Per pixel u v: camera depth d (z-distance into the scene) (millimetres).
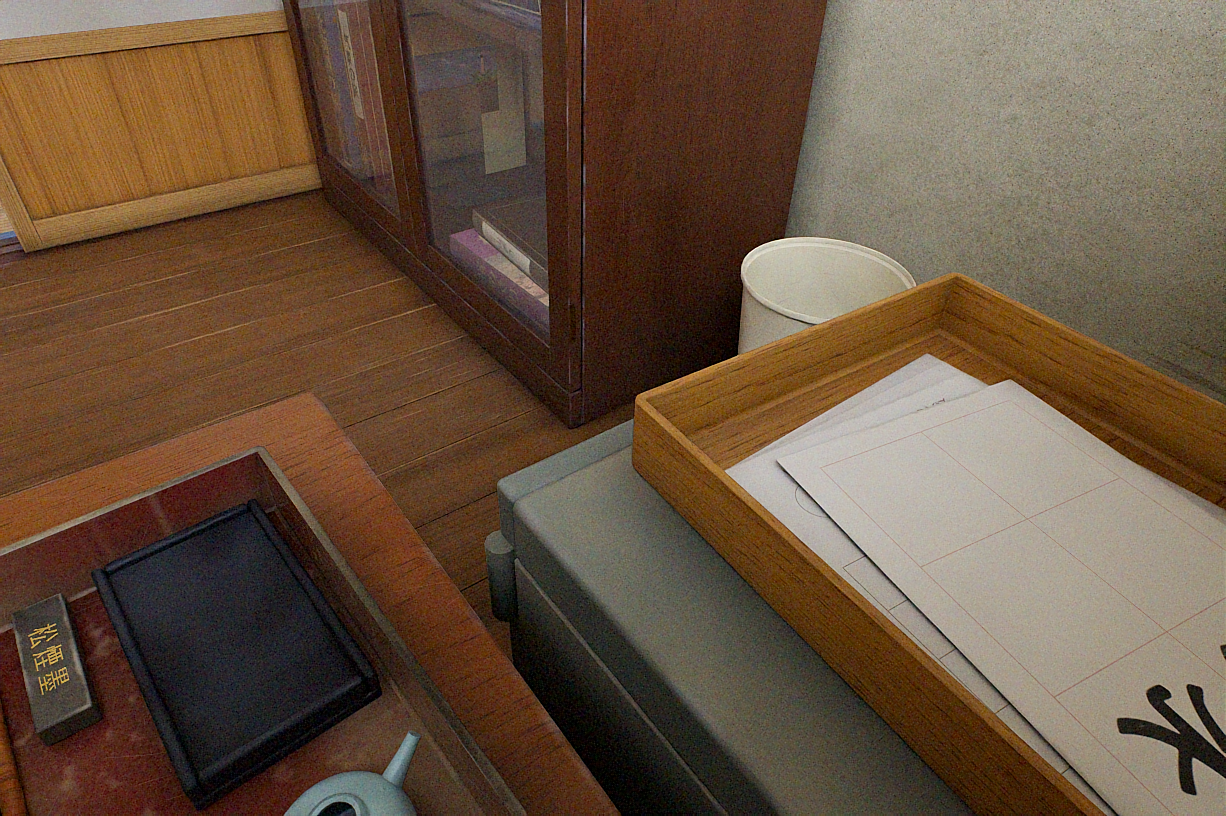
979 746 277
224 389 1159
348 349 1250
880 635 303
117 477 442
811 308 1055
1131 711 316
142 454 458
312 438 473
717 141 986
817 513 401
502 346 1197
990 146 908
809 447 441
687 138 952
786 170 1098
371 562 399
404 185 1285
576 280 966
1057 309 914
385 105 1227
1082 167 836
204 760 306
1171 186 776
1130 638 343
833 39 1025
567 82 811
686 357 1186
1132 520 400
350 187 1518
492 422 1118
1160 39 740
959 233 979
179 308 1332
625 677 372
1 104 1339
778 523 340
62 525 353
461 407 1143
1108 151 810
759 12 917
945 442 444
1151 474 439
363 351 1247
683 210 1014
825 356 487
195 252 1490
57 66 1358
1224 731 310
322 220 1614
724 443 449
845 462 428
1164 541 389
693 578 377
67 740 317
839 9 1002
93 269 1427
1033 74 842
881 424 455
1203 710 317
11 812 288
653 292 1062
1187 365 823
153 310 1324
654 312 1085
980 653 335
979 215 949
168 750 297
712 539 387
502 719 334
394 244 1430
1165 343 833
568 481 427
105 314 1310
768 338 906
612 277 999
